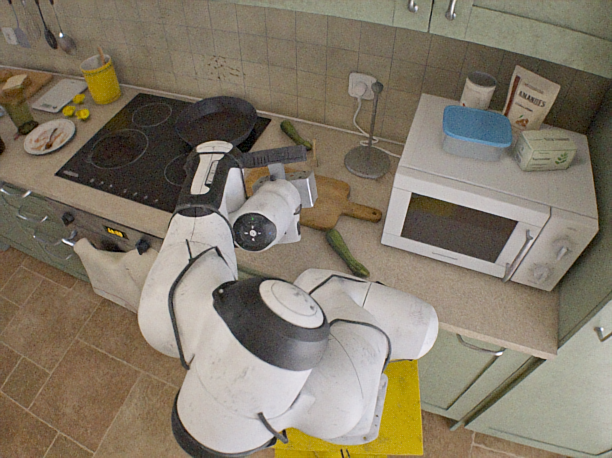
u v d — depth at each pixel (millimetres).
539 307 992
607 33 643
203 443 392
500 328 960
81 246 1338
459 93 1180
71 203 1257
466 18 727
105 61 1505
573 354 910
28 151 1380
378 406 912
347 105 1360
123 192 1253
